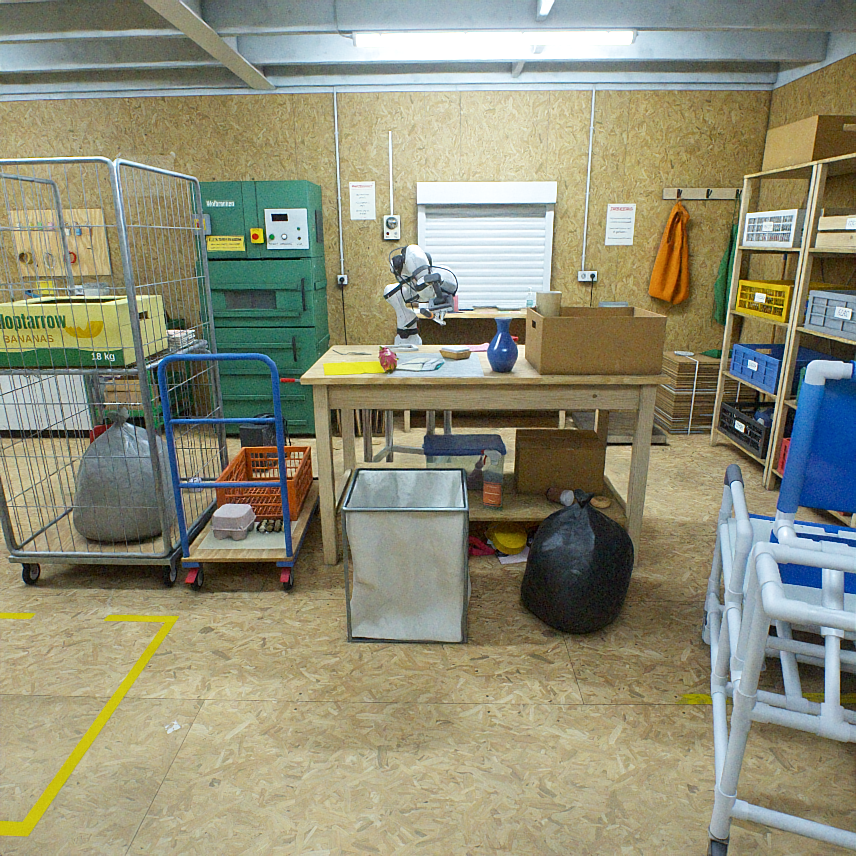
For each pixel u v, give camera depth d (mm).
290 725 1866
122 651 2206
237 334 4345
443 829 1529
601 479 2908
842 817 1540
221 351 4384
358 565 2164
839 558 1233
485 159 4525
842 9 3122
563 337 2463
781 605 1075
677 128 4430
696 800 1600
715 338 4881
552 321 2443
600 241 4680
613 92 4369
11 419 4547
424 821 1551
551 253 4633
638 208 4602
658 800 1602
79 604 2494
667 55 3723
